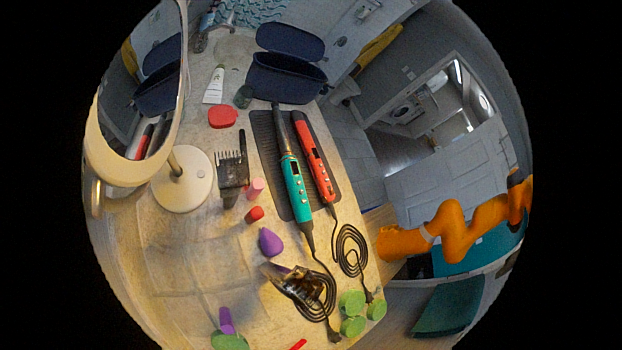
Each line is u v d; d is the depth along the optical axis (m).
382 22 0.895
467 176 1.048
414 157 3.494
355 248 0.371
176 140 0.247
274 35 0.324
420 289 0.640
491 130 0.704
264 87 0.360
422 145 4.733
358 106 2.378
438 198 1.371
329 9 1.119
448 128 5.608
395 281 0.965
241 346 0.130
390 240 0.554
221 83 0.340
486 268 0.271
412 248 0.457
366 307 0.308
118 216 0.086
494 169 0.703
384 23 0.884
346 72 1.506
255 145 0.344
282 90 0.389
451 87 2.728
